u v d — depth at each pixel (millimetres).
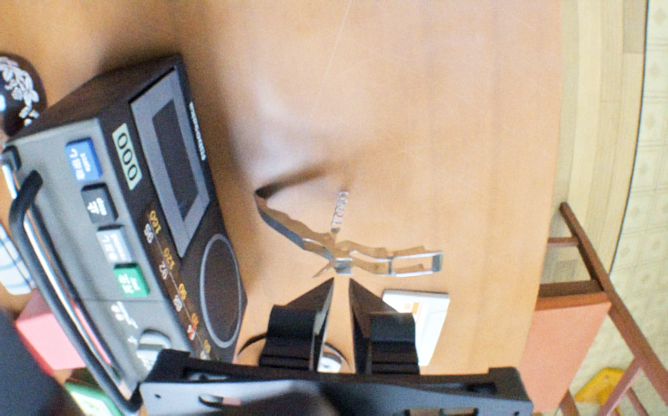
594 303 808
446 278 423
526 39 306
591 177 1129
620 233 1220
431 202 381
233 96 340
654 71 951
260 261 420
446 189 374
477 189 373
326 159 365
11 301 489
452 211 385
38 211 236
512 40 307
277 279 430
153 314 272
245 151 363
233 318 380
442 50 316
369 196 380
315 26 311
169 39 316
